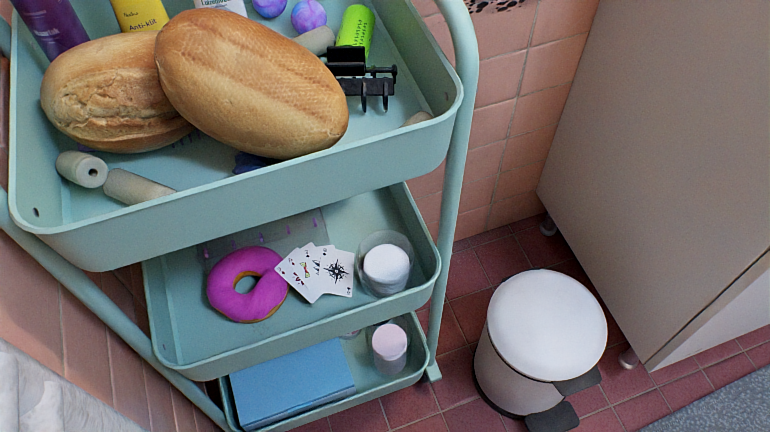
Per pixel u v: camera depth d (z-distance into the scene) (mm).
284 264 719
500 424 1062
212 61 403
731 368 1109
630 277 961
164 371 686
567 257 1253
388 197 818
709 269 767
